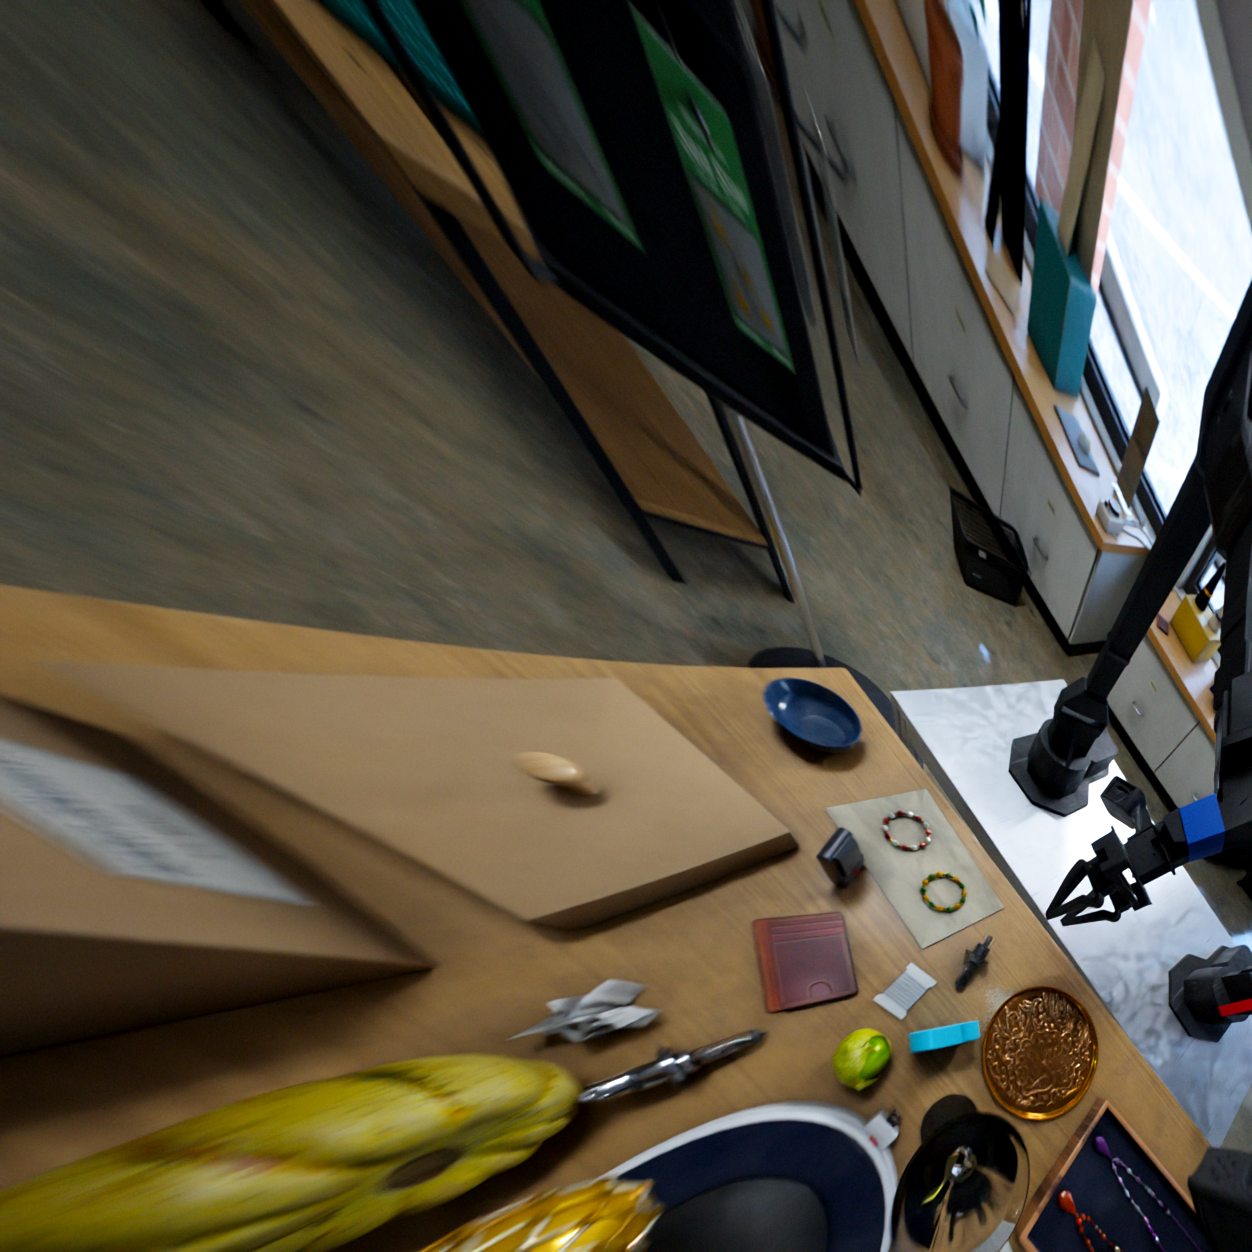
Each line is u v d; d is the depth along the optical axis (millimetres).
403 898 269
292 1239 197
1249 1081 684
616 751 312
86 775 234
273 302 955
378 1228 237
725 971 320
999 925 465
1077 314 1531
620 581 1049
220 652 280
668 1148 251
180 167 970
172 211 943
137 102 977
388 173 984
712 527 1073
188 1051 236
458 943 271
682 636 1073
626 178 544
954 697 603
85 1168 180
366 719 270
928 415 1899
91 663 265
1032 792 618
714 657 1093
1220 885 2092
